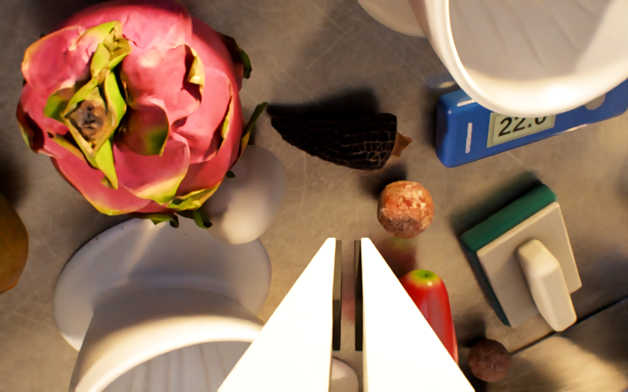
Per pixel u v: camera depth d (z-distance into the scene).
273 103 0.281
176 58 0.165
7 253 0.236
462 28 0.238
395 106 0.306
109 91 0.147
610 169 0.399
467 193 0.365
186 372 0.325
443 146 0.316
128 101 0.155
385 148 0.285
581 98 0.230
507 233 0.372
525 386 0.482
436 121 0.316
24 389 0.338
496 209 0.384
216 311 0.269
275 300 0.365
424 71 0.299
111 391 0.298
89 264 0.295
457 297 0.429
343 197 0.332
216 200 0.263
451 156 0.317
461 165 0.349
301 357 0.113
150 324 0.254
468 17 0.242
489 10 0.244
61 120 0.156
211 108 0.184
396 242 0.370
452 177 0.352
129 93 0.155
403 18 0.272
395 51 0.287
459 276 0.414
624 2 0.232
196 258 0.316
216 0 0.243
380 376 0.106
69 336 0.320
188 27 0.177
